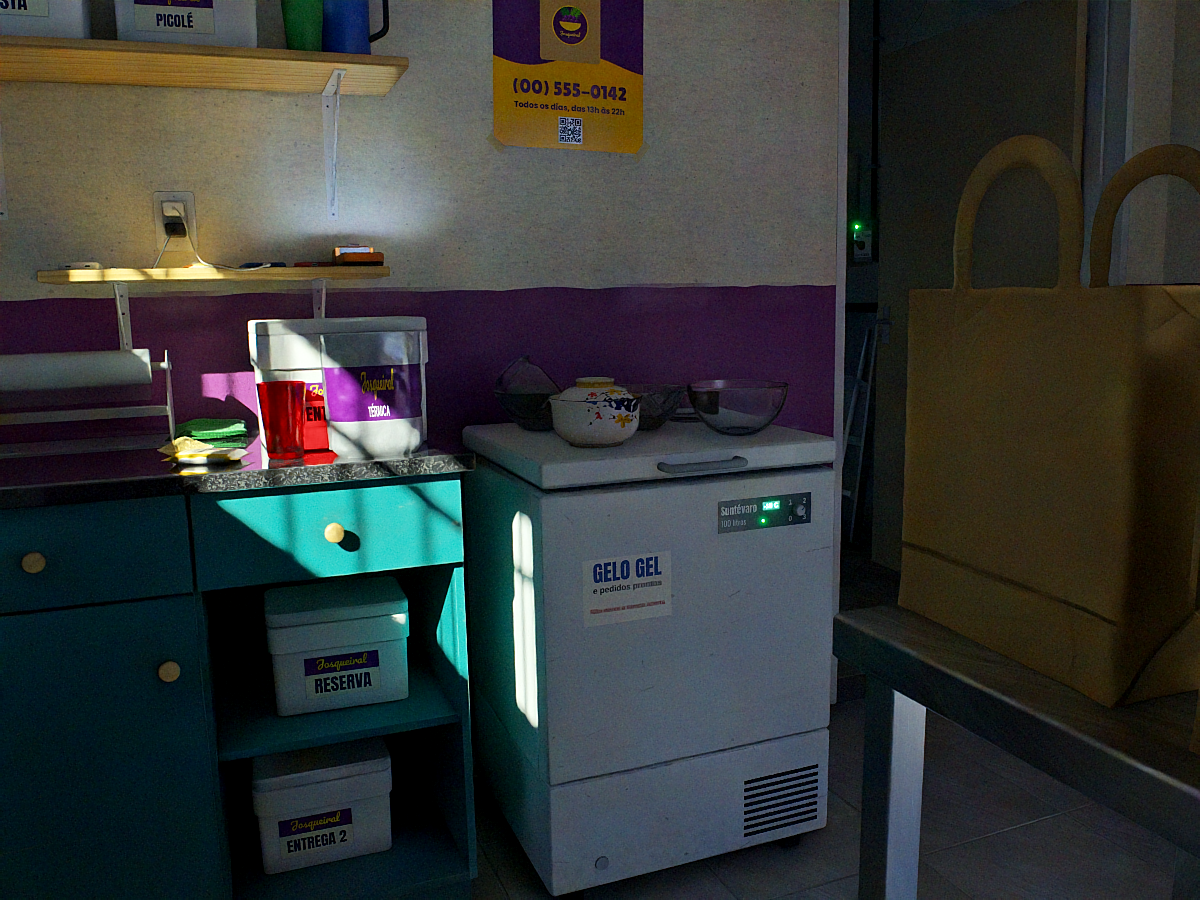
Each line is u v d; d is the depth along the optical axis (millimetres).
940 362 773
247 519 1502
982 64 3275
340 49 1842
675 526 1735
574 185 2210
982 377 726
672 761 1811
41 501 1371
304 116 1976
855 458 4489
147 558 1455
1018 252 3190
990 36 3228
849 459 4533
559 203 2203
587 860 1764
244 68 1746
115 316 1897
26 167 1803
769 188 2396
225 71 1763
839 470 2591
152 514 1449
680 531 1740
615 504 1685
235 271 1784
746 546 1797
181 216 1814
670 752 1798
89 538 1421
